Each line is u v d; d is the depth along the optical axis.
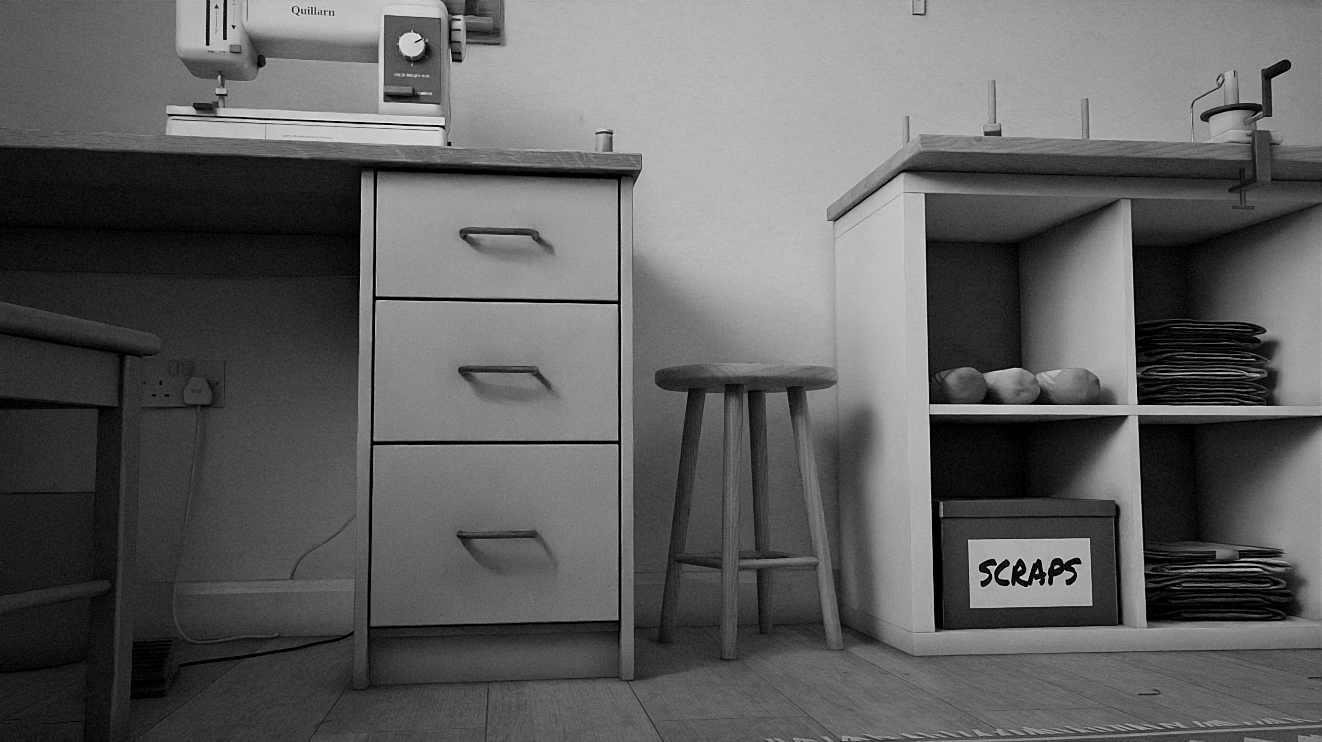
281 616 2.051
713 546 2.183
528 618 1.585
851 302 2.126
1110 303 1.942
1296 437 2.016
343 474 2.099
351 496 2.098
